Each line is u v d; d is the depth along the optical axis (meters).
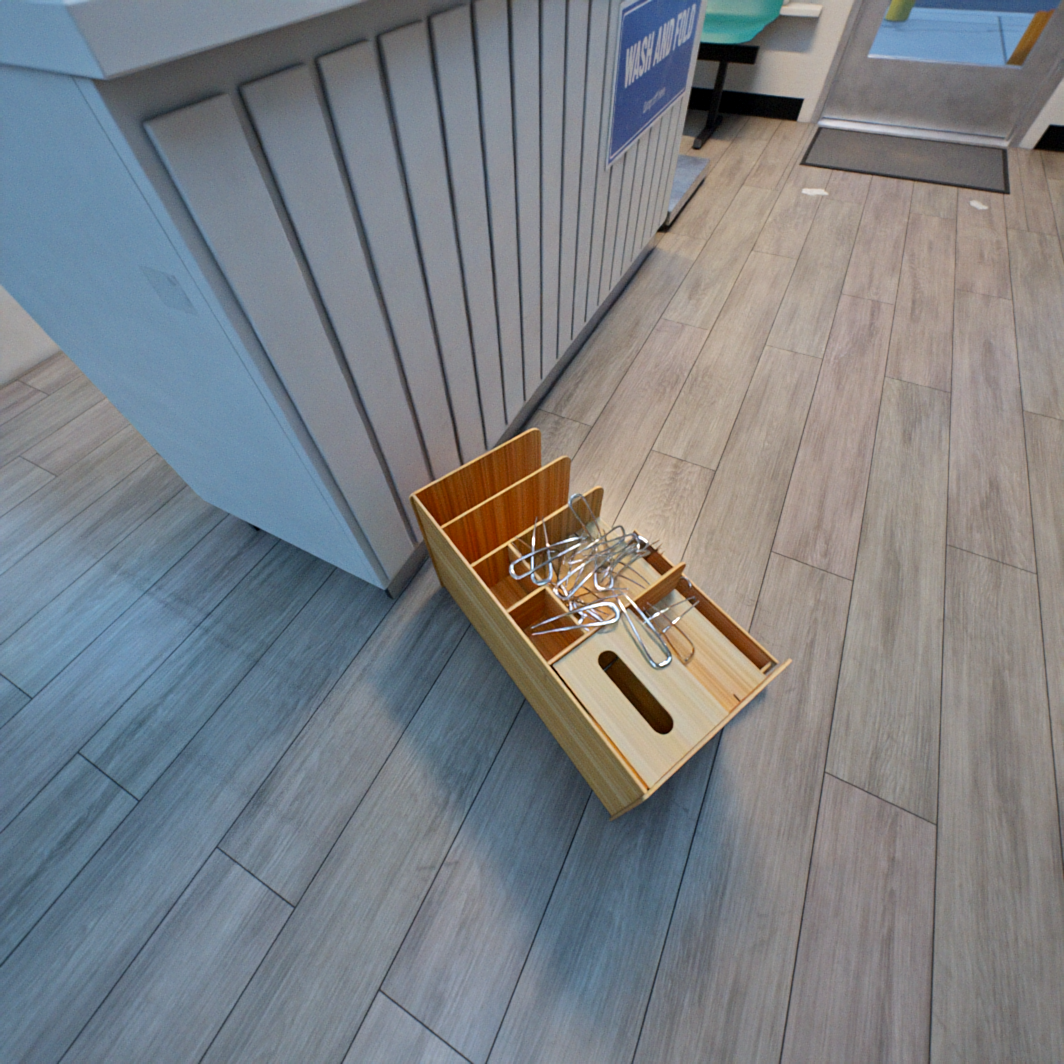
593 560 0.852
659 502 1.216
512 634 0.723
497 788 0.859
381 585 0.965
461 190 0.729
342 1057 0.673
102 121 0.366
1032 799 0.826
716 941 0.732
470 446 1.070
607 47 0.971
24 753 0.915
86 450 1.381
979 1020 0.676
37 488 1.302
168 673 0.997
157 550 1.175
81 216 0.477
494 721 0.925
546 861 0.796
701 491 1.232
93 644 1.039
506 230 0.880
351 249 0.587
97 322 0.651
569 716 0.687
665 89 1.330
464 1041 0.679
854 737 0.890
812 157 2.434
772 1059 0.661
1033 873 0.769
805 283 1.778
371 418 0.736
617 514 1.198
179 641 1.037
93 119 0.369
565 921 0.751
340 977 0.721
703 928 0.742
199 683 0.983
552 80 0.837
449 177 0.706
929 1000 0.689
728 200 2.194
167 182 0.404
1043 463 1.253
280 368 0.559
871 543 1.129
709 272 1.841
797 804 0.832
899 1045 0.665
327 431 0.662
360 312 0.637
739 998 0.696
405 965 0.727
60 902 0.783
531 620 0.775
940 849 0.790
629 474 1.272
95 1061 0.678
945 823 0.810
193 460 0.926
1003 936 0.726
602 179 1.182
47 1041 0.691
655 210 1.690
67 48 0.324
